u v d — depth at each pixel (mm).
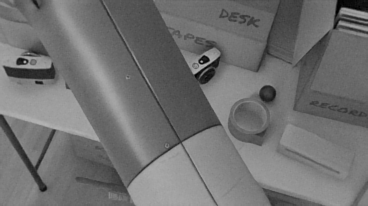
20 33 1246
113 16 359
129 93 362
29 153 1966
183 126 369
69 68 373
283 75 1318
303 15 1183
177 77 376
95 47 359
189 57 1331
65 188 1904
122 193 1843
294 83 1307
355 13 1017
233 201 375
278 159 1201
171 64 376
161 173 367
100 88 365
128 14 364
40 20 369
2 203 1865
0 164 1939
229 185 377
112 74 361
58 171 1936
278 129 1240
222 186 373
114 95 363
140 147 367
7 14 737
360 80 1049
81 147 1866
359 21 1008
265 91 1245
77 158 1965
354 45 990
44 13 364
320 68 1050
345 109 1203
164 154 365
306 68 1198
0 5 738
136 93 362
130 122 365
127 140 369
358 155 1216
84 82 370
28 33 1236
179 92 373
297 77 1317
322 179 1181
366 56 1003
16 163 1944
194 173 367
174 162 366
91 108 377
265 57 1343
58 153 1972
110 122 370
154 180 370
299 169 1191
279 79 1311
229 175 379
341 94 1087
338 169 1145
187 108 374
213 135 382
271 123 1247
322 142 1175
